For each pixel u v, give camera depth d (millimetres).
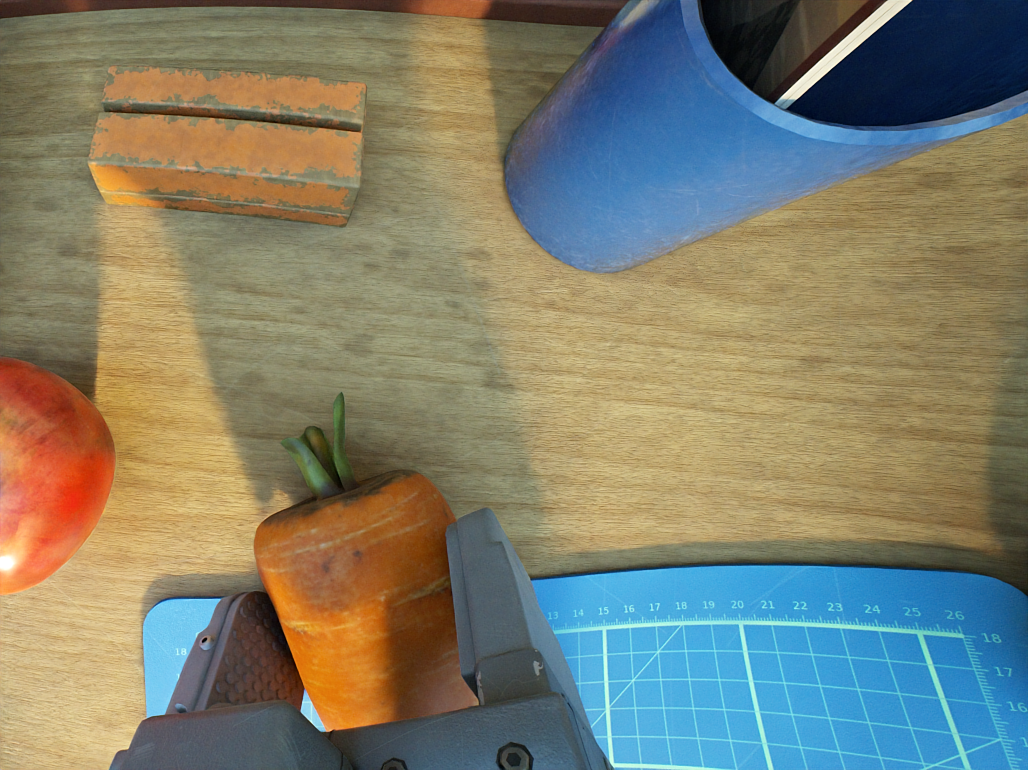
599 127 127
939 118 102
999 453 158
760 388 167
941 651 151
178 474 185
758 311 170
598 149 130
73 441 132
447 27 195
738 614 157
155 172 172
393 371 182
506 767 58
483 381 178
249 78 169
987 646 150
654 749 155
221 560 181
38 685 181
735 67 107
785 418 165
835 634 153
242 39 203
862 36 80
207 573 180
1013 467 157
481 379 178
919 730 149
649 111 111
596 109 126
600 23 187
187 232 195
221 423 186
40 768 178
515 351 178
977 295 164
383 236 188
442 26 195
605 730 157
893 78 115
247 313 189
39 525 125
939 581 153
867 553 158
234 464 184
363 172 191
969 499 157
